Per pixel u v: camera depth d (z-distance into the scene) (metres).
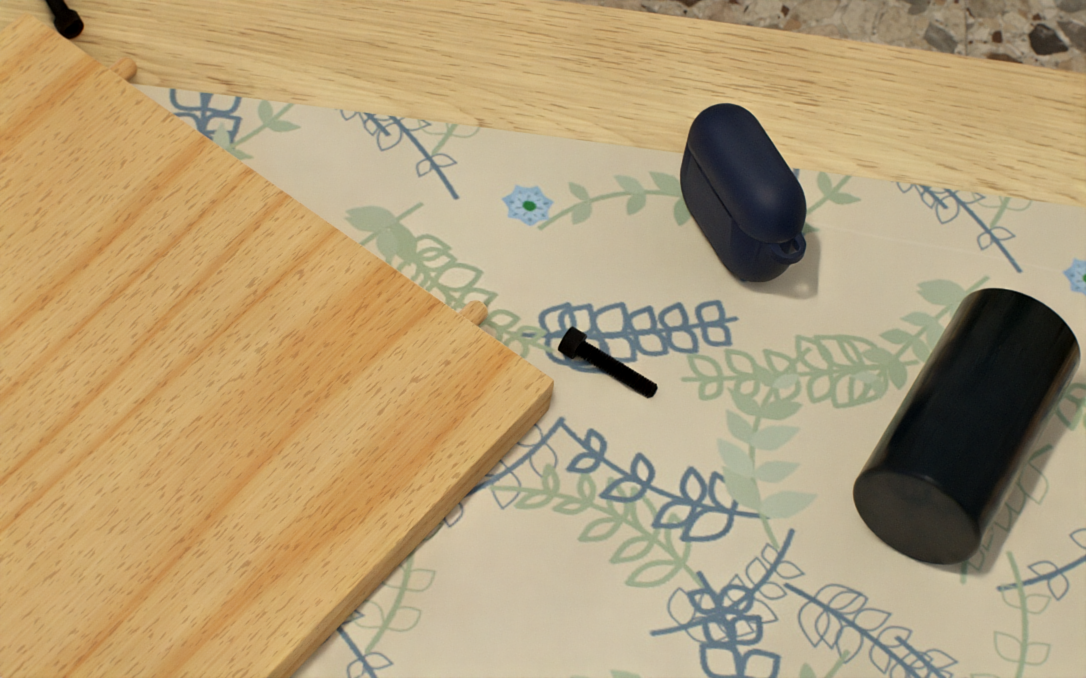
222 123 0.993
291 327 0.924
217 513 0.881
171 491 0.884
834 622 0.903
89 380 0.904
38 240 0.934
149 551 0.871
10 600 0.856
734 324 0.966
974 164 1.020
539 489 0.920
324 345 0.921
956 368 0.912
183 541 0.874
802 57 1.040
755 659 0.892
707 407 0.945
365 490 0.892
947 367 0.914
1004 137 1.029
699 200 0.969
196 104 0.997
